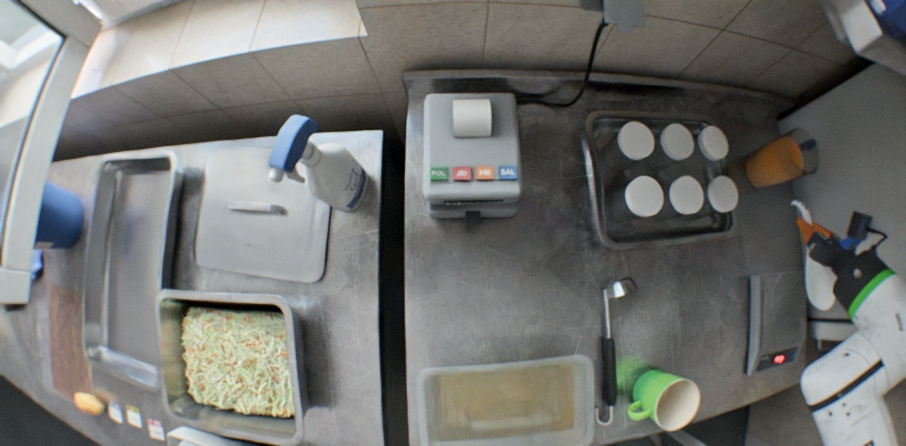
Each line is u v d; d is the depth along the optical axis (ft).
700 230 1.938
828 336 1.598
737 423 4.000
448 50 1.911
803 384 0.963
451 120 1.737
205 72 1.860
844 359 0.821
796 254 1.914
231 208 2.020
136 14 1.849
